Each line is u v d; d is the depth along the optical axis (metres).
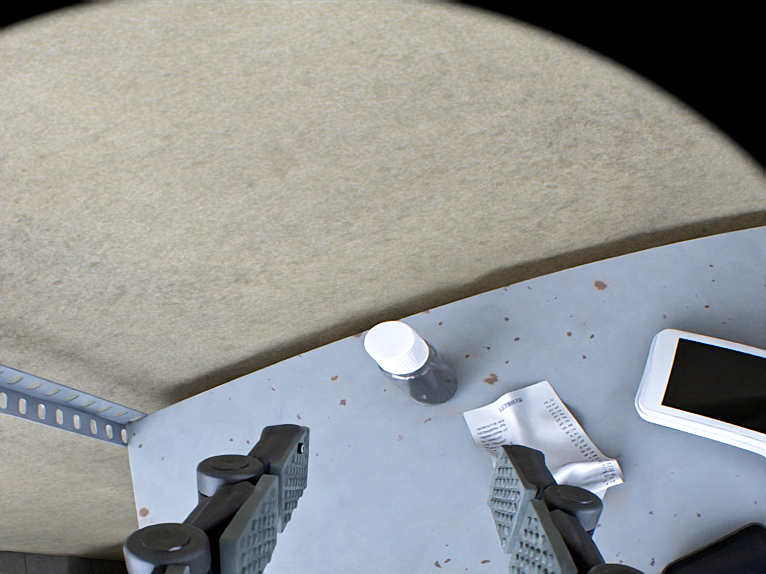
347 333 0.491
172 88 0.192
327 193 0.299
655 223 0.323
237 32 0.155
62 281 0.346
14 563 1.137
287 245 0.351
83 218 0.286
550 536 0.109
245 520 0.115
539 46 0.155
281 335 0.479
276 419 0.460
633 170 0.260
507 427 0.361
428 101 0.214
